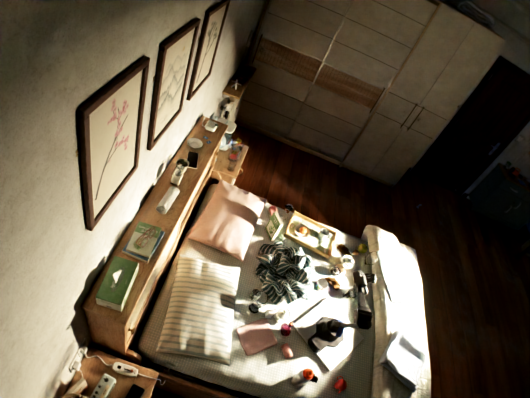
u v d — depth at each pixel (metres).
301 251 2.493
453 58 3.242
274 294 2.274
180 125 1.996
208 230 2.346
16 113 0.579
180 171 1.888
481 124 4.271
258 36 3.572
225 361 1.816
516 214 4.708
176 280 2.037
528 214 4.656
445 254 4.009
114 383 1.541
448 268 3.853
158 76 1.254
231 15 2.107
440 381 2.782
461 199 5.047
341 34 3.362
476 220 4.793
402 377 1.978
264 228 2.666
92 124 0.895
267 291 2.244
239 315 2.111
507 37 3.448
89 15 0.680
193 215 2.703
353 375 2.060
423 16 3.055
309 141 4.330
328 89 3.807
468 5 2.961
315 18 3.331
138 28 0.946
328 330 2.122
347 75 3.649
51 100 0.679
